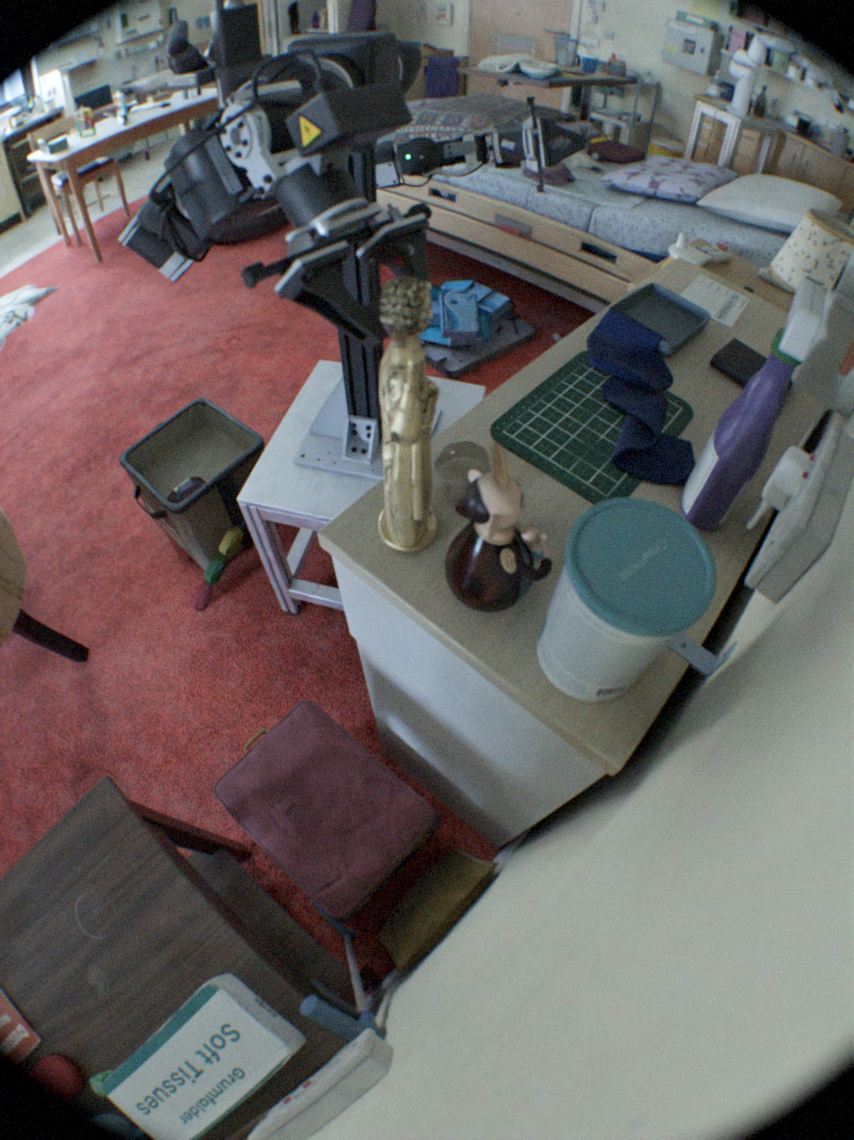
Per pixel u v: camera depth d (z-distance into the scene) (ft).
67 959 1.603
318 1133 0.926
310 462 3.612
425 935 2.915
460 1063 0.760
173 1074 1.253
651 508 1.294
